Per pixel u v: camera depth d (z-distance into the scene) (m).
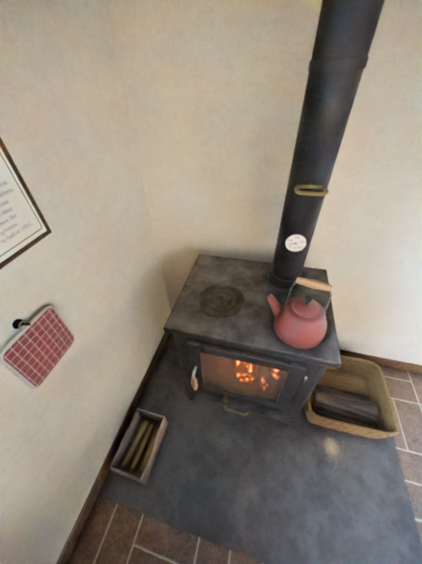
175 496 1.114
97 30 0.747
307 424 1.303
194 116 0.898
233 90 0.816
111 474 1.187
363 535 0.993
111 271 1.000
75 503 0.996
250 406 1.128
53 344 0.728
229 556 0.973
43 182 0.648
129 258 1.120
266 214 1.076
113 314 1.061
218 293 0.975
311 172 0.683
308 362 0.808
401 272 1.085
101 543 1.018
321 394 1.310
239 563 0.958
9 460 0.672
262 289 0.985
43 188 0.650
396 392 1.406
